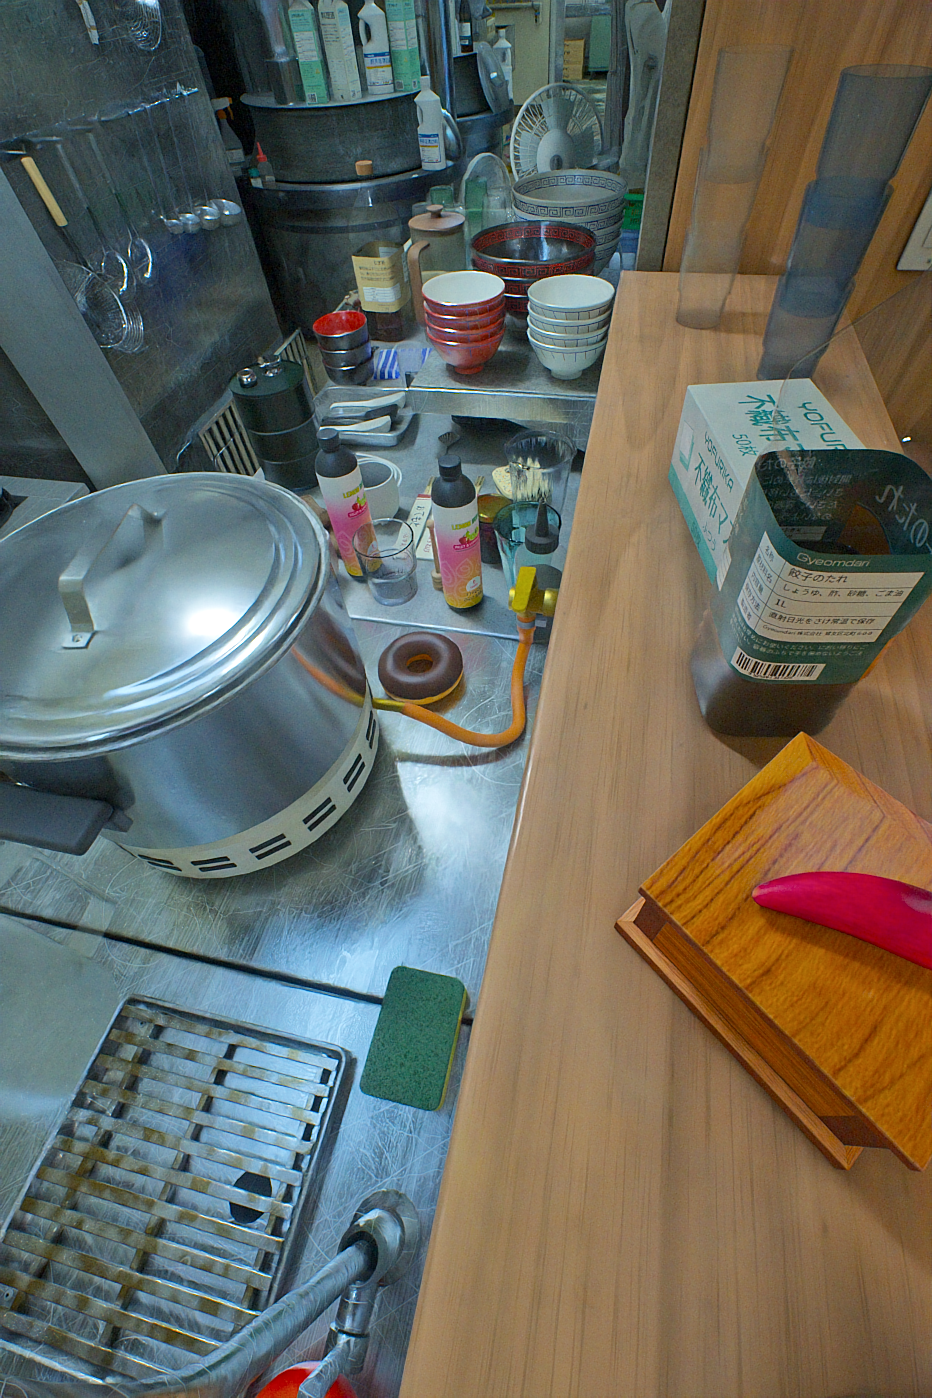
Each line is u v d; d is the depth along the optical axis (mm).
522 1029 271
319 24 2449
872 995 214
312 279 2803
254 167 2630
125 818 413
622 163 1567
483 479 961
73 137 1498
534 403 890
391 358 1254
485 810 610
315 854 589
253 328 2319
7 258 1248
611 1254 223
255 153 2628
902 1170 234
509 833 594
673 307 760
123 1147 447
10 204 1164
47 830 382
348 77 2311
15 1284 392
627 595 439
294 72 2305
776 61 664
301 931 544
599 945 291
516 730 649
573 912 302
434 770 641
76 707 369
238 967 547
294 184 2523
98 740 358
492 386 896
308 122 2402
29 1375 378
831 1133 233
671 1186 234
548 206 962
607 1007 275
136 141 1680
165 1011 502
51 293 1290
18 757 354
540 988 281
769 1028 228
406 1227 407
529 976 284
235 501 491
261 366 870
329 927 545
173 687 375
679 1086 254
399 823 605
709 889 241
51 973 530
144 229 1748
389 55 2365
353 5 3517
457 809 612
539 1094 255
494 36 5108
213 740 394
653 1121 247
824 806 260
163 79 1740
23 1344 378
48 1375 378
